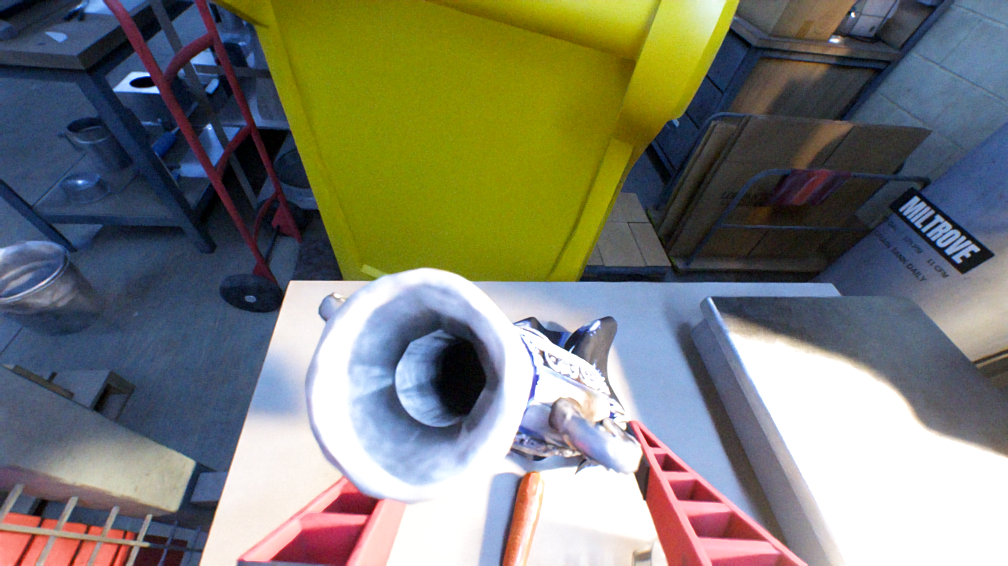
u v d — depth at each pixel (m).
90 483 0.288
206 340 1.426
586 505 0.400
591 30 0.424
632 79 0.420
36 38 1.060
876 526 0.335
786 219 1.812
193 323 1.463
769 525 0.408
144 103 1.798
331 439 0.084
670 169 2.274
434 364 0.144
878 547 0.325
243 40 2.546
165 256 1.641
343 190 1.010
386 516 0.109
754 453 0.424
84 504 0.324
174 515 0.394
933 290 1.166
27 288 1.366
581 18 0.418
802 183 1.511
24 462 0.242
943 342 0.482
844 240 1.979
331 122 0.849
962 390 0.439
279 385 0.440
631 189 2.356
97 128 1.602
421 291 0.091
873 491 0.354
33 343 1.345
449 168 0.810
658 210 2.155
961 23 1.559
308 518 0.103
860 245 1.410
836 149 1.542
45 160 1.919
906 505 0.350
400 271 1.193
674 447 0.449
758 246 1.936
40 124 2.087
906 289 1.222
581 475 0.418
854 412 0.404
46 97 2.245
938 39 1.631
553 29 0.442
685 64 0.389
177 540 0.456
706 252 1.933
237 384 1.339
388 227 1.050
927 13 1.639
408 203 0.944
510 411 0.080
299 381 0.446
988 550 0.334
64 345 1.353
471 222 0.904
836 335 0.469
